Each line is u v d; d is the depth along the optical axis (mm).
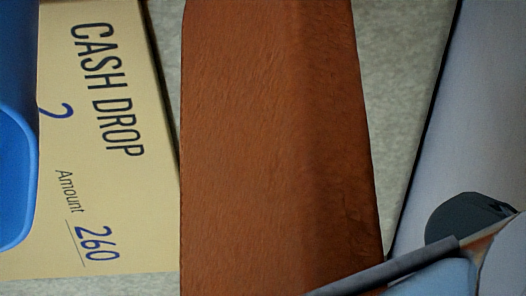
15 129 248
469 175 334
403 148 382
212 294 231
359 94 209
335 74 209
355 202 192
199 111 272
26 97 203
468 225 163
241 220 221
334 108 204
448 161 363
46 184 382
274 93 215
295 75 207
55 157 368
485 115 314
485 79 313
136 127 356
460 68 344
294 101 204
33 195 219
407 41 334
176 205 397
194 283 247
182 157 282
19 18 215
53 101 343
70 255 424
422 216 406
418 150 413
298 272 184
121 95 342
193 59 289
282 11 220
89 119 352
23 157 238
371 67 344
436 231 168
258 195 213
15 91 199
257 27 235
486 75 312
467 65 335
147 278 452
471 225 163
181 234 268
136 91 341
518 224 91
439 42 335
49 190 385
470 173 333
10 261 426
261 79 226
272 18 226
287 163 200
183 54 303
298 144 197
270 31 225
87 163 372
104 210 397
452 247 98
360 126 203
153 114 351
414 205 422
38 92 339
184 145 281
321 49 212
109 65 330
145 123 355
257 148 219
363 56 339
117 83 337
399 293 92
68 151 366
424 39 334
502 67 295
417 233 416
